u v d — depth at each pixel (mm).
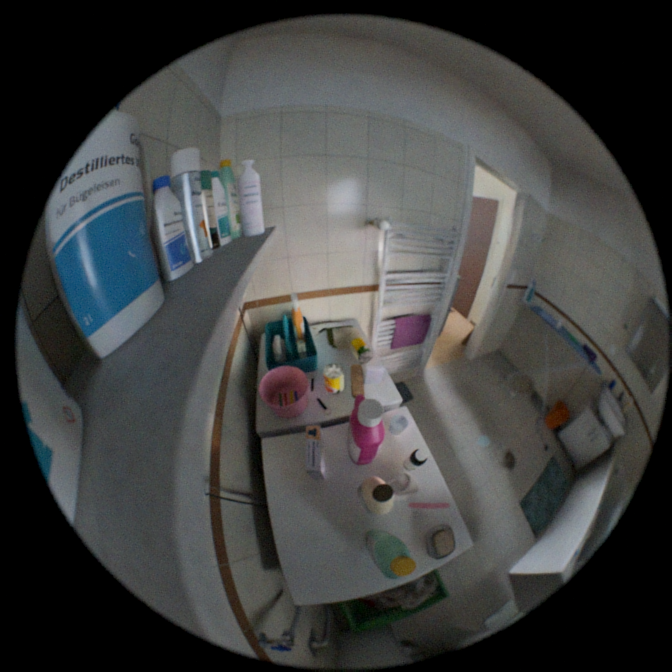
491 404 1524
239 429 561
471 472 1050
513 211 962
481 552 489
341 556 284
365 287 1065
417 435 583
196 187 184
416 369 1775
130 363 69
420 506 389
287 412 596
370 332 1298
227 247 335
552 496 547
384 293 1028
